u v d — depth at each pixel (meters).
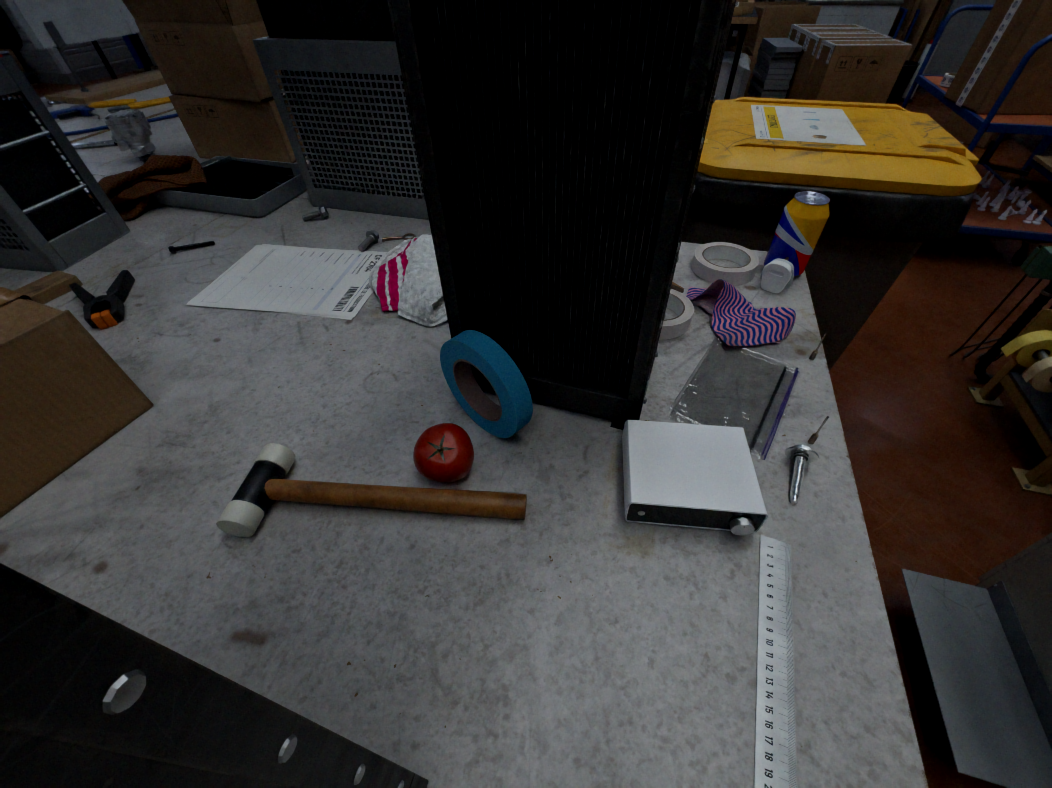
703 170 0.888
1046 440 1.422
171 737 0.103
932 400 1.728
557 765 0.324
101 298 0.733
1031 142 3.777
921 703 1.052
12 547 0.451
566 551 0.438
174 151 1.320
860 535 0.444
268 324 0.709
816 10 4.238
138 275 0.822
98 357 0.516
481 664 0.371
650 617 0.394
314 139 0.934
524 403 0.470
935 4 4.288
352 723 0.344
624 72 0.308
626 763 0.325
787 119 0.996
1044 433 1.433
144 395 0.572
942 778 0.958
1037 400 1.512
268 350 0.663
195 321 0.718
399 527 0.459
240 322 0.714
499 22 0.322
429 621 0.395
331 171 0.950
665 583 0.414
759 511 0.419
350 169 0.934
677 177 0.335
